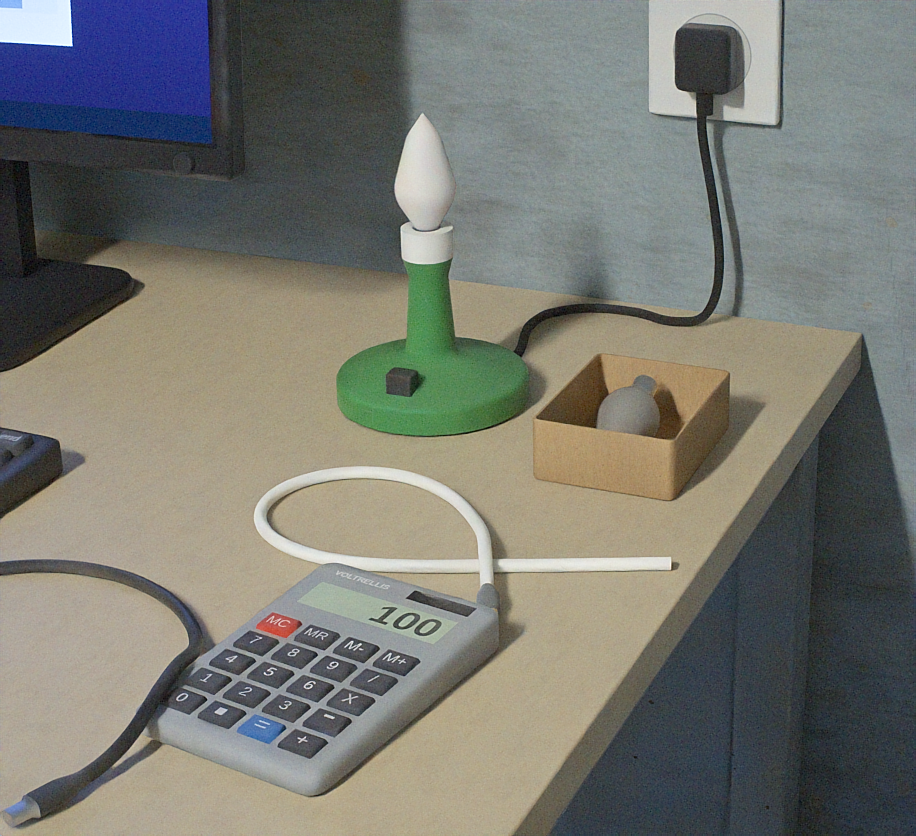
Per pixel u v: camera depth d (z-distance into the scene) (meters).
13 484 1.053
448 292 1.143
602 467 1.051
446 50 1.297
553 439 1.056
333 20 1.322
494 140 1.308
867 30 1.177
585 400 1.128
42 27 1.177
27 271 1.357
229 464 1.100
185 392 1.194
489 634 0.898
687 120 1.247
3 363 1.229
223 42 1.132
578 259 1.317
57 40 1.176
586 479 1.058
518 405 1.148
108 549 1.012
